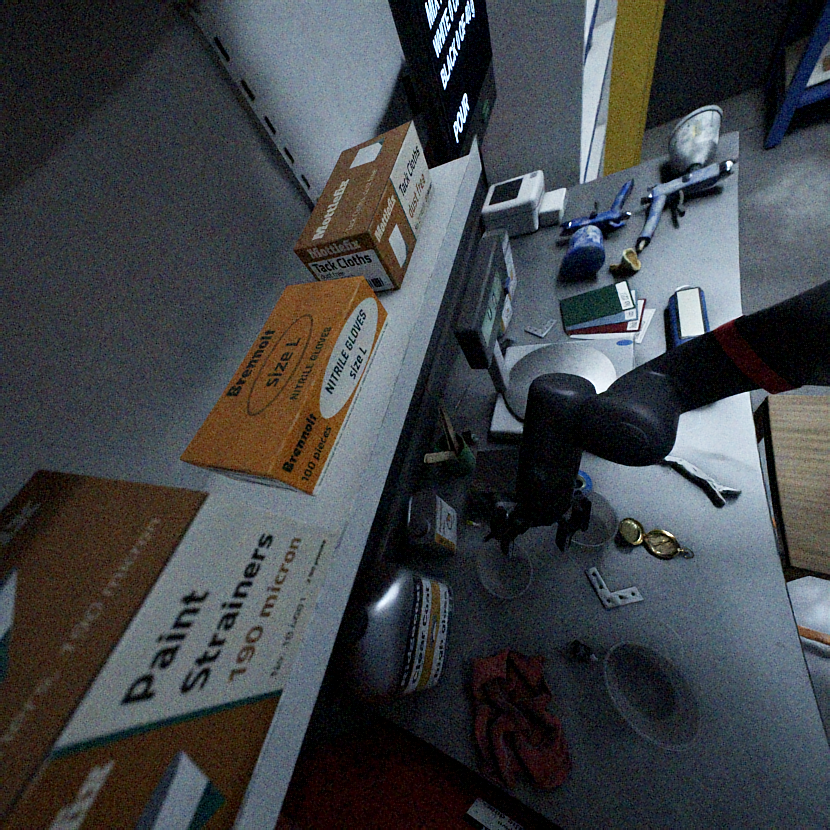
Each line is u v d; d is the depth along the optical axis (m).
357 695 0.518
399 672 0.514
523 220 1.141
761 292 1.741
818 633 1.101
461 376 1.003
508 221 1.157
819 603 1.221
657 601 0.612
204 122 0.444
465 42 0.741
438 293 0.451
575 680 0.606
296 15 0.563
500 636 0.668
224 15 0.471
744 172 2.098
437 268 0.445
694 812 0.518
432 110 0.666
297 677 0.269
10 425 0.319
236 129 0.477
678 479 0.680
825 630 1.194
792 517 0.647
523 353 0.893
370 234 0.409
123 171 0.379
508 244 0.986
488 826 0.581
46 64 0.343
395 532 0.789
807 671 0.535
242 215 0.479
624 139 2.046
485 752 0.599
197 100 0.439
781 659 0.545
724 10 2.154
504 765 0.571
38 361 0.330
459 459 0.774
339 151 0.636
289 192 0.543
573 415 0.389
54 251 0.338
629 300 0.891
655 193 0.985
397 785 0.597
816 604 1.222
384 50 0.748
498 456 0.729
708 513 0.642
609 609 0.628
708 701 0.550
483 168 1.275
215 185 0.451
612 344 0.808
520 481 0.485
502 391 0.854
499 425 0.819
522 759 0.572
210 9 0.458
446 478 0.862
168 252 0.407
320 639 0.287
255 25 0.506
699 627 0.583
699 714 0.548
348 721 0.723
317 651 0.285
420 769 0.662
